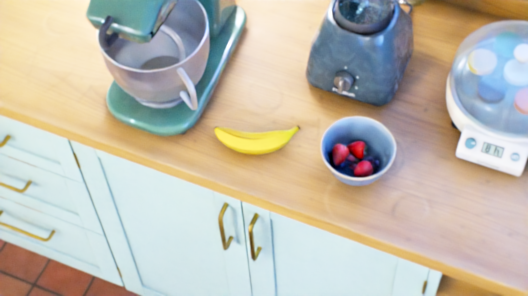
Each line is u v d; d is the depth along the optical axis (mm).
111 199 2018
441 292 1749
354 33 1685
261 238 1858
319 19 1930
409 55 1817
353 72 1731
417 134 1748
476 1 1902
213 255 2046
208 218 1904
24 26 1953
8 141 2017
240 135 1722
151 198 1944
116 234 2169
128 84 1665
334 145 1705
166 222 2010
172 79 1648
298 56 1873
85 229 2227
